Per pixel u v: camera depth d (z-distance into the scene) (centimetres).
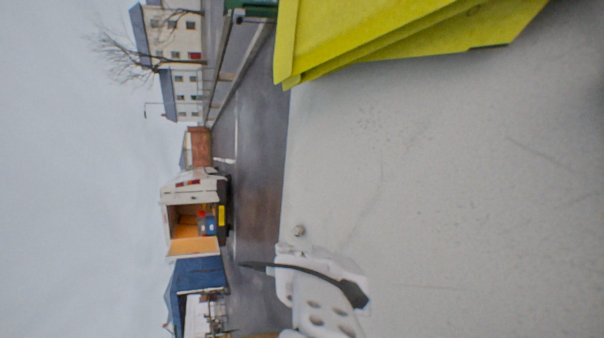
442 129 11.5
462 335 11.1
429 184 12.3
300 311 7.0
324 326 6.0
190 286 557.0
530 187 8.6
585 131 7.3
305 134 26.0
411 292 13.7
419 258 13.1
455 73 10.8
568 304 7.8
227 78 308.9
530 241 8.6
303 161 26.8
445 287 11.8
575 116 7.5
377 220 16.1
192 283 569.8
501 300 9.6
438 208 11.9
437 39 10.5
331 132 21.0
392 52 12.7
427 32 10.9
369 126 16.3
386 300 15.7
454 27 9.8
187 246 327.5
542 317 8.4
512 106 8.9
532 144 8.5
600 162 7.1
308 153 25.5
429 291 12.6
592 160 7.2
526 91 8.5
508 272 9.3
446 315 11.8
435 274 12.3
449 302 11.6
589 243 7.3
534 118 8.4
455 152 11.0
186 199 276.5
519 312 9.1
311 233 25.8
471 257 10.6
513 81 8.9
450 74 11.0
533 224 8.5
